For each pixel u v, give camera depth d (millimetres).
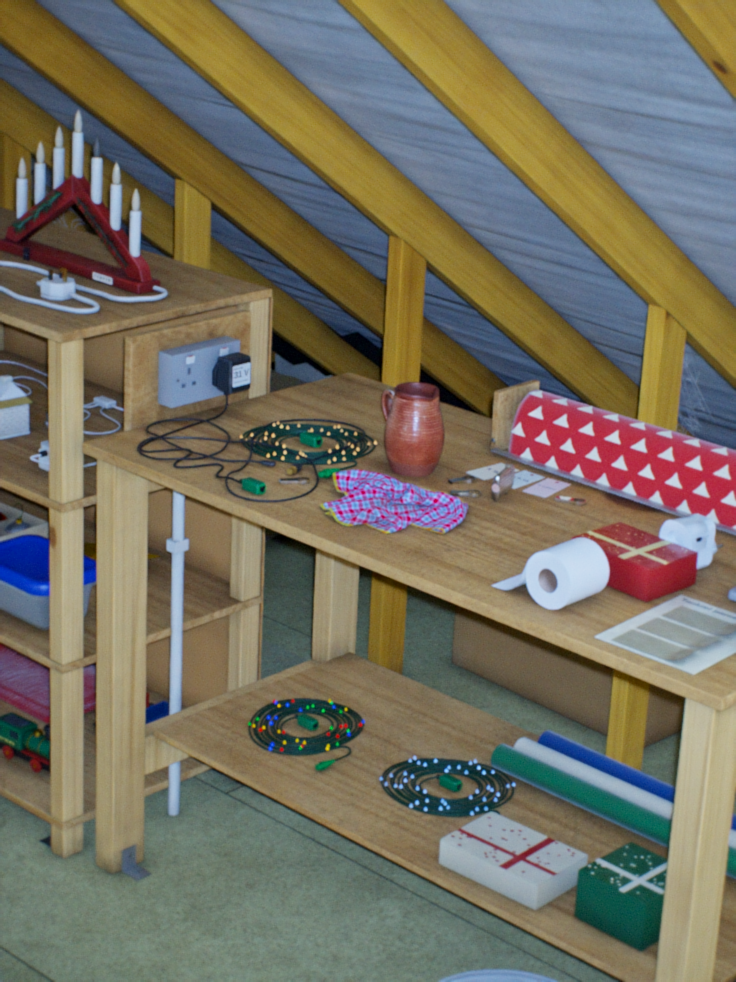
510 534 2994
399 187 3874
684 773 2606
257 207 4467
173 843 3616
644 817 3207
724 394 4334
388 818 3241
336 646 3777
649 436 3144
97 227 3502
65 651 3420
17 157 4720
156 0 3331
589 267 3886
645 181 3269
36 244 3671
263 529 3687
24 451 3550
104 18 3796
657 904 2916
